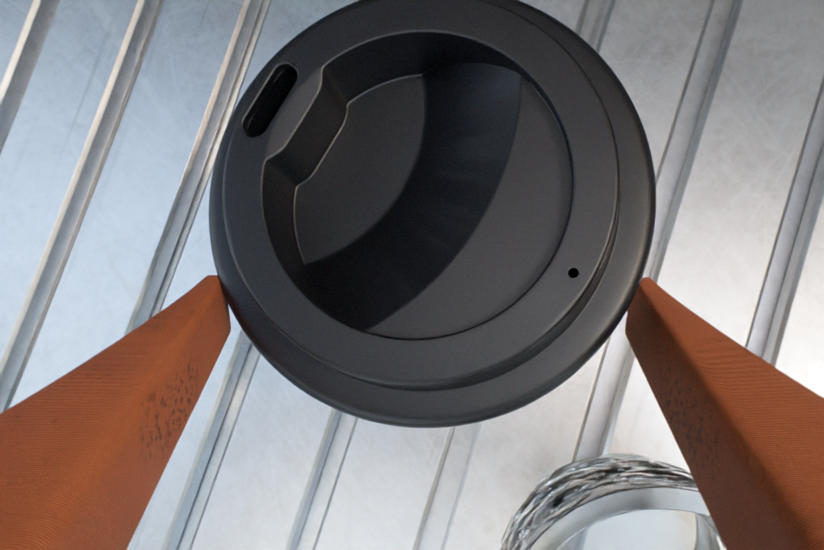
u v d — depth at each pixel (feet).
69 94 0.983
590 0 0.936
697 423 0.382
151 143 0.957
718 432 0.355
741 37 0.873
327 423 0.872
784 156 0.846
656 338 0.447
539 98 0.450
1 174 0.978
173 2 0.982
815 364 0.809
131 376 0.379
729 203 0.846
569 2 0.908
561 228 0.436
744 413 0.350
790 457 0.319
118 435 0.340
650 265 0.886
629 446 0.821
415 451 0.852
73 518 0.297
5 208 0.970
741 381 0.375
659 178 0.900
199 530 0.873
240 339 0.904
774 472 0.312
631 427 0.824
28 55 1.021
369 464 0.857
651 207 0.459
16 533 0.278
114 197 0.952
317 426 0.872
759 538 0.314
